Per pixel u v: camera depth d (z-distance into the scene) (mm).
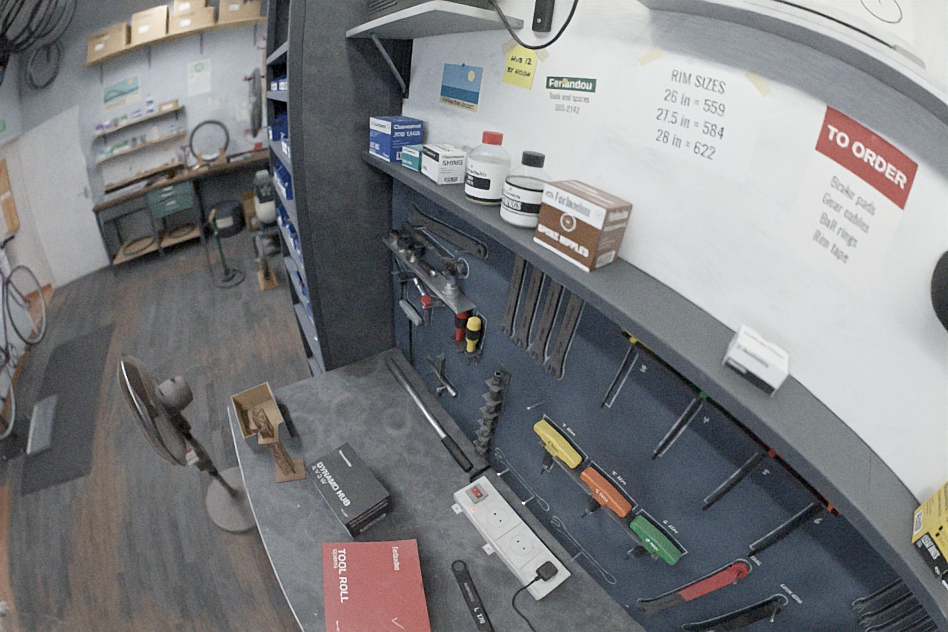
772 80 195
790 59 170
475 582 614
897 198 130
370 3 489
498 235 441
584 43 342
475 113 548
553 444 565
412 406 991
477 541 695
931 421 113
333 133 684
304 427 876
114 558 798
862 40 83
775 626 245
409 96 699
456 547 678
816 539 218
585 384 506
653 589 467
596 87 358
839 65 130
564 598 588
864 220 167
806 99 176
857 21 88
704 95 260
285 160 753
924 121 76
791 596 234
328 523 677
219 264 2977
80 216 2211
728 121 251
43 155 1462
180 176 2670
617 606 564
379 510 676
